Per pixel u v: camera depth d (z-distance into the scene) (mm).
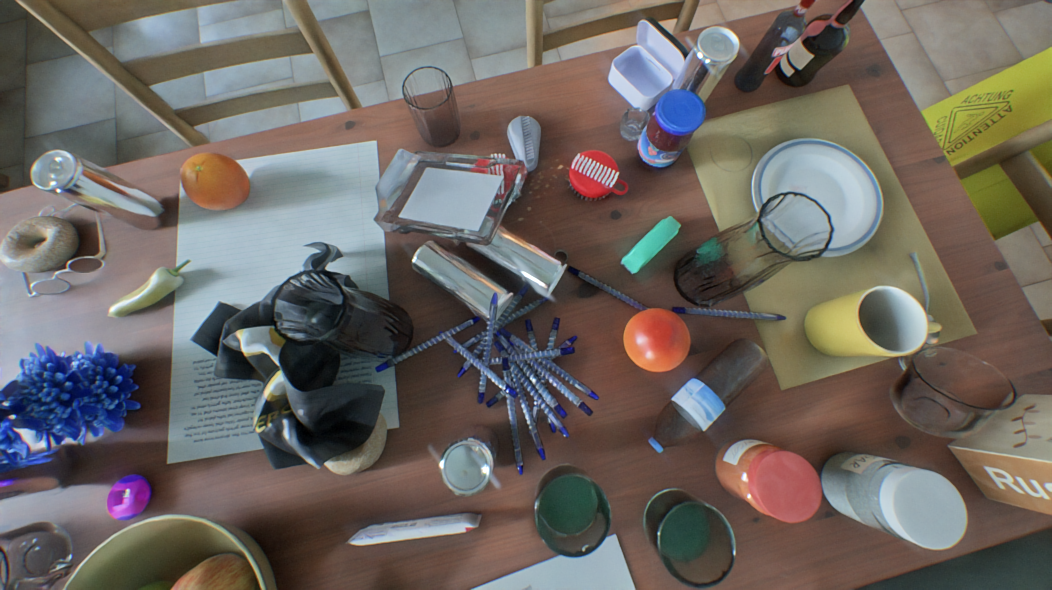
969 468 500
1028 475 439
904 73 1508
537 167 612
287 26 1594
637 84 642
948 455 511
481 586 483
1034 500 447
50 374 466
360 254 582
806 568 485
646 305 561
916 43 1537
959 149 1025
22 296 576
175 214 602
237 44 703
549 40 837
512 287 569
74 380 477
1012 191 1045
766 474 422
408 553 494
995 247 573
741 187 597
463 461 402
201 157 538
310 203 602
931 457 511
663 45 598
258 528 503
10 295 576
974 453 484
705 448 517
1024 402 512
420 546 496
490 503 506
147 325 564
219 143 628
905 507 403
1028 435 459
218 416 533
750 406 528
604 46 1553
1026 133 731
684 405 488
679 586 482
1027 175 755
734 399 531
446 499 507
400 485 512
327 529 501
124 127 1498
